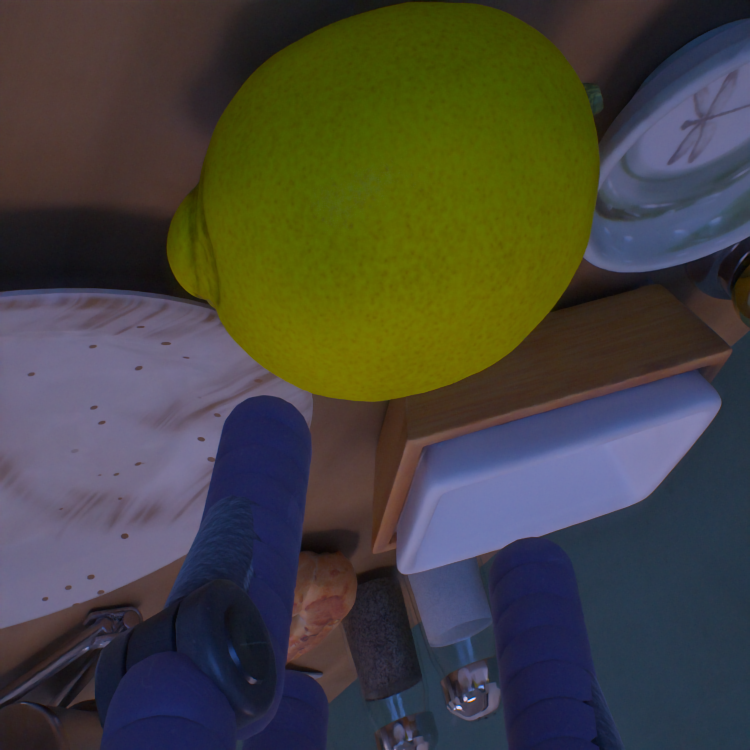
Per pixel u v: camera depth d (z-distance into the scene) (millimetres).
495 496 464
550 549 180
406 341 237
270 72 240
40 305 277
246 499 152
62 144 267
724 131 342
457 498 460
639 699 620
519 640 167
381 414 454
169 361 342
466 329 240
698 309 471
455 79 228
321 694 196
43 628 527
